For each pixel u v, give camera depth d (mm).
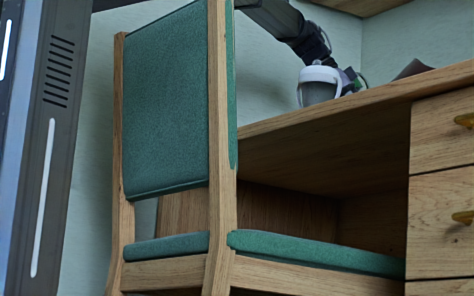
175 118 2078
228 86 1957
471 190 1703
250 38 2849
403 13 2909
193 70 2029
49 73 1454
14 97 1421
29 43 1443
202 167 1977
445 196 1751
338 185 2665
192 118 2019
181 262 2002
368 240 2710
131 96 2246
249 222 2689
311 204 2797
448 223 1731
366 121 2045
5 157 1399
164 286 2037
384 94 1894
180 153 2045
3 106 1423
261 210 2715
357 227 2758
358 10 2985
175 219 2584
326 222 2810
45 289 1405
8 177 1392
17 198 1388
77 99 1487
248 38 2845
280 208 2745
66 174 1455
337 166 2454
